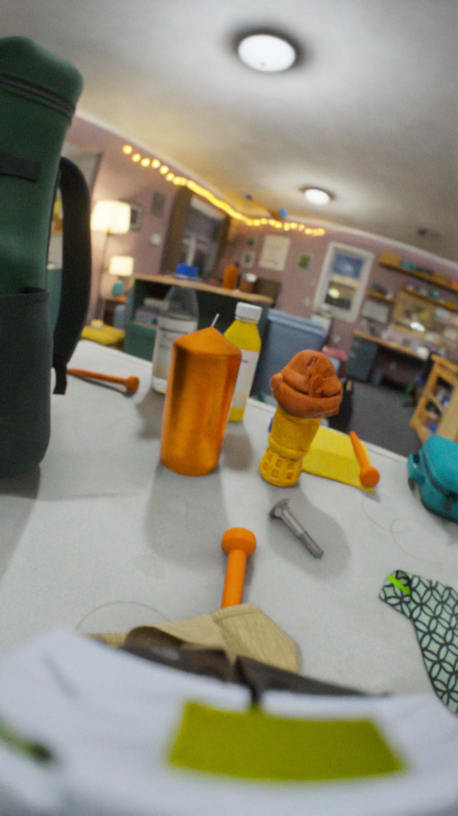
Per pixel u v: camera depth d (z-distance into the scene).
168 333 0.426
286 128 1.643
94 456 0.289
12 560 0.155
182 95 1.298
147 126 1.805
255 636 0.145
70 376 0.456
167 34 0.609
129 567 0.187
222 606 0.164
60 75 0.110
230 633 0.144
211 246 4.528
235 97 1.296
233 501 0.282
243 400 0.425
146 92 1.232
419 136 1.159
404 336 4.363
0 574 0.141
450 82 0.534
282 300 4.988
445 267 3.686
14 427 0.175
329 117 1.334
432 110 0.835
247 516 0.267
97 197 2.143
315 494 0.320
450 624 0.170
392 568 0.233
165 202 2.991
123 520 0.225
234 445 0.379
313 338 1.814
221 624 0.150
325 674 0.139
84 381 0.451
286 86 1.078
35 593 0.142
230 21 0.520
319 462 0.384
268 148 2.081
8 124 0.111
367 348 4.161
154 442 0.342
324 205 3.363
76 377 0.458
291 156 2.154
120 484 0.263
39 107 0.121
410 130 1.139
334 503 0.311
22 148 0.143
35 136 0.145
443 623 0.171
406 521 0.302
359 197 2.696
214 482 0.302
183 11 0.428
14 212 0.169
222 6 0.403
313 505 0.301
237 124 1.706
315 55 0.718
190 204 3.291
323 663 0.146
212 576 0.199
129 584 0.174
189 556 0.211
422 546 0.265
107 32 0.500
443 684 0.121
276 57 0.737
